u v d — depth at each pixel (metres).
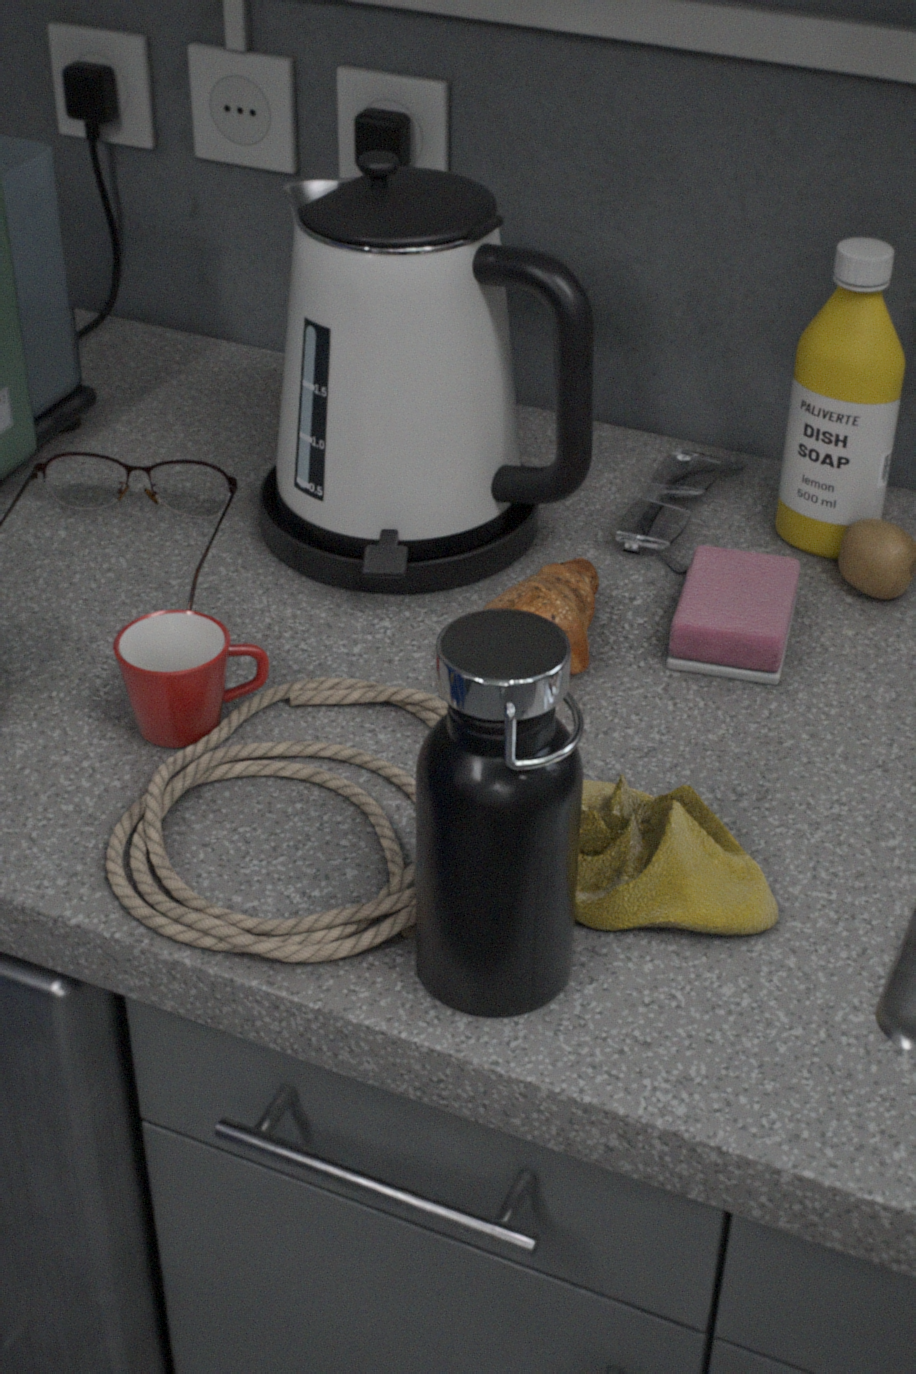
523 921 0.835
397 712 1.061
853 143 1.181
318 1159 0.938
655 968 0.896
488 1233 0.905
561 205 1.290
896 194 1.187
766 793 1.005
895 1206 0.783
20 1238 1.106
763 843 0.972
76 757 1.024
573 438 1.108
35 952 0.945
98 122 1.377
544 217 1.300
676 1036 0.860
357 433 1.118
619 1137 0.832
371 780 1.011
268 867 0.952
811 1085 0.837
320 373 1.112
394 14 1.267
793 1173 0.797
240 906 0.928
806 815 0.990
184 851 0.962
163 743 1.028
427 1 1.235
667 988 0.885
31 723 1.049
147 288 1.479
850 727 1.054
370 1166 0.989
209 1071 1.005
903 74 1.130
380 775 1.014
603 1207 0.926
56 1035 0.977
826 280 1.238
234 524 1.227
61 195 1.466
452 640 0.793
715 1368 0.957
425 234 1.062
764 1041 0.858
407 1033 0.860
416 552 1.155
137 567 1.183
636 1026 0.865
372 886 0.942
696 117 1.216
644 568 1.188
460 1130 0.941
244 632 1.125
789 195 1.217
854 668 1.101
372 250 1.062
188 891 0.925
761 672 1.084
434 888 0.839
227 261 1.433
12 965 0.972
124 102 1.385
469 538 1.164
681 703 1.071
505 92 1.263
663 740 1.042
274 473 1.239
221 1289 1.118
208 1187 1.065
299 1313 1.096
